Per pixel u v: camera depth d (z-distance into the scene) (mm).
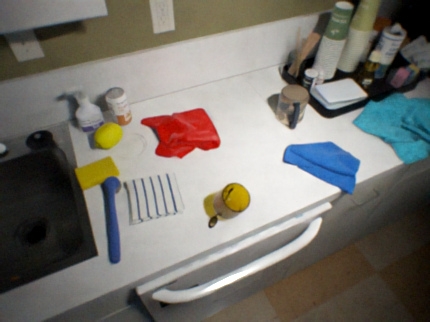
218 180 886
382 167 926
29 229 1000
